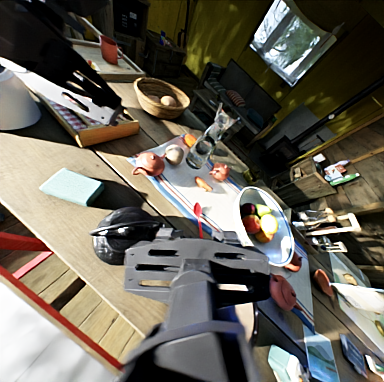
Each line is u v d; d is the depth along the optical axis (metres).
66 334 0.215
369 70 1.853
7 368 0.179
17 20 0.086
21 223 0.708
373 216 1.228
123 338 0.683
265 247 0.463
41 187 0.248
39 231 0.238
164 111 0.536
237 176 0.652
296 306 0.382
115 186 0.342
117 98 0.157
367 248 1.423
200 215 0.425
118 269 0.264
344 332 0.481
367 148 1.751
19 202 0.243
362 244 1.427
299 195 1.809
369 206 1.195
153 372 0.060
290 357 0.294
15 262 0.637
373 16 1.624
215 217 0.452
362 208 1.227
